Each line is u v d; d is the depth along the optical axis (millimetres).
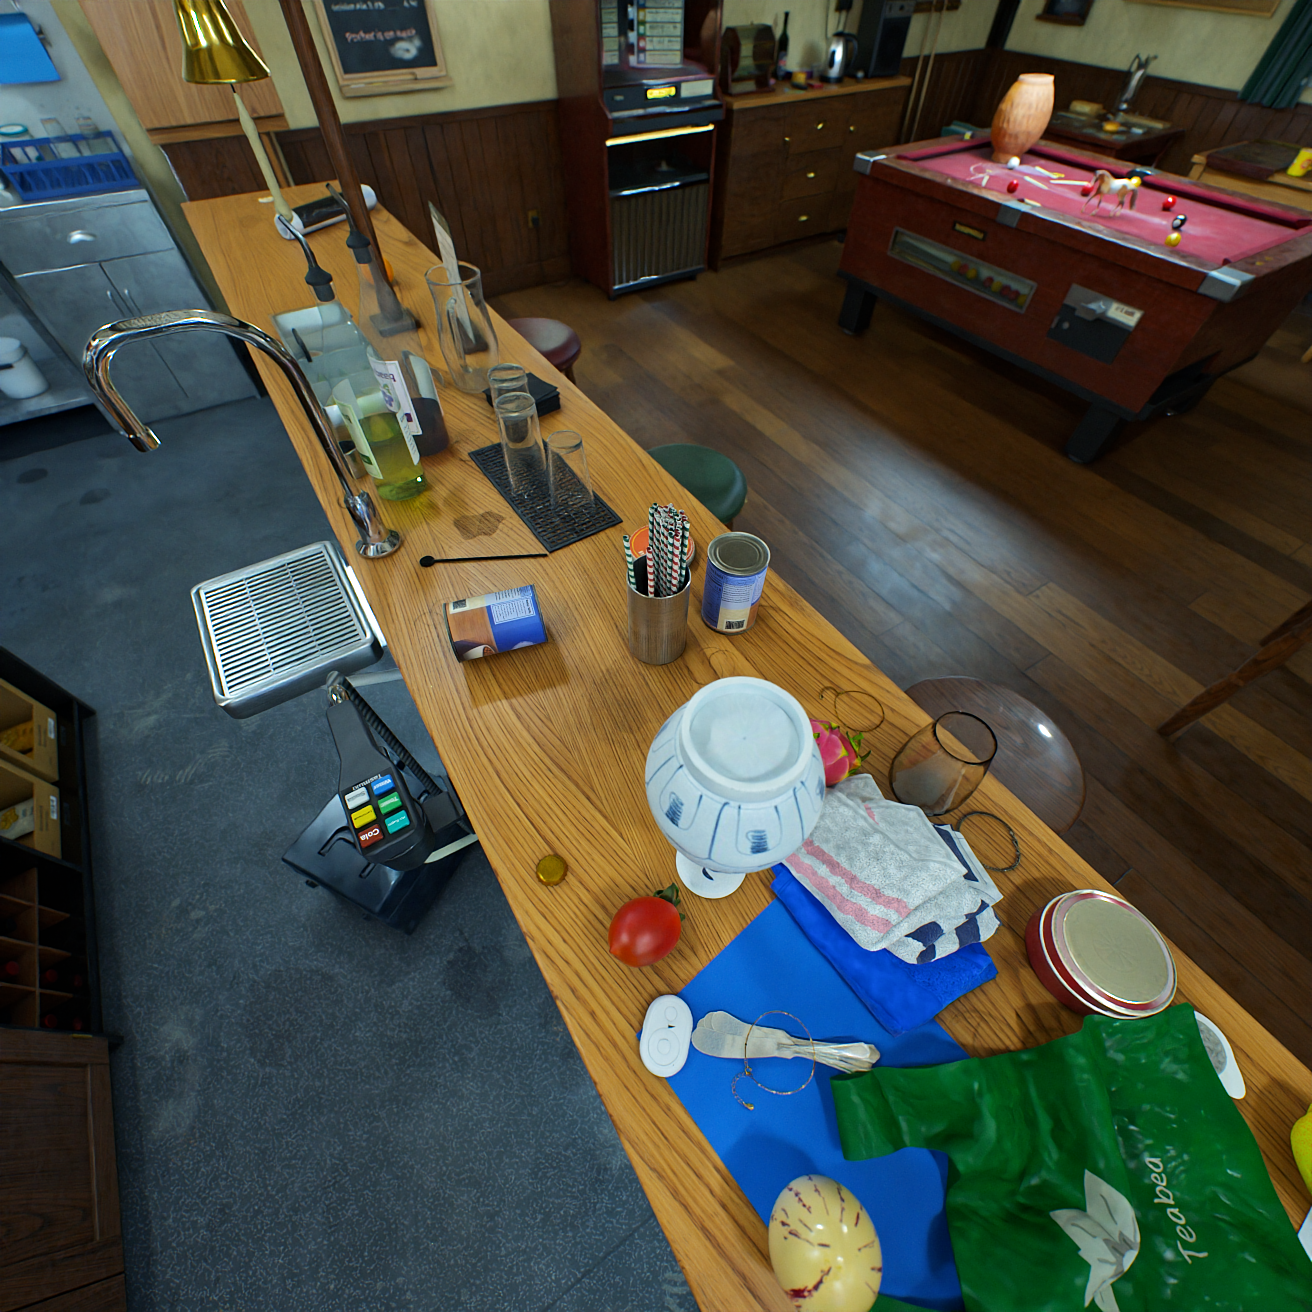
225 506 2559
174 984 1454
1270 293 2382
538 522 893
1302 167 3175
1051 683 2039
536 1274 1158
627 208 3471
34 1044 1144
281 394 1112
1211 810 1763
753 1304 406
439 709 694
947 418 3055
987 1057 493
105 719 1907
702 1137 459
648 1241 1188
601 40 2871
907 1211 434
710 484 1463
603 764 653
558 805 623
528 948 1512
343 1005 1431
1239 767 1851
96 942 1505
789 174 3932
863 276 3305
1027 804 963
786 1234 373
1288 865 1665
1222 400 3196
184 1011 1420
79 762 1719
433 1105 1316
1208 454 2886
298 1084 1336
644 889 572
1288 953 1527
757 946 542
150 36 2107
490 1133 1288
